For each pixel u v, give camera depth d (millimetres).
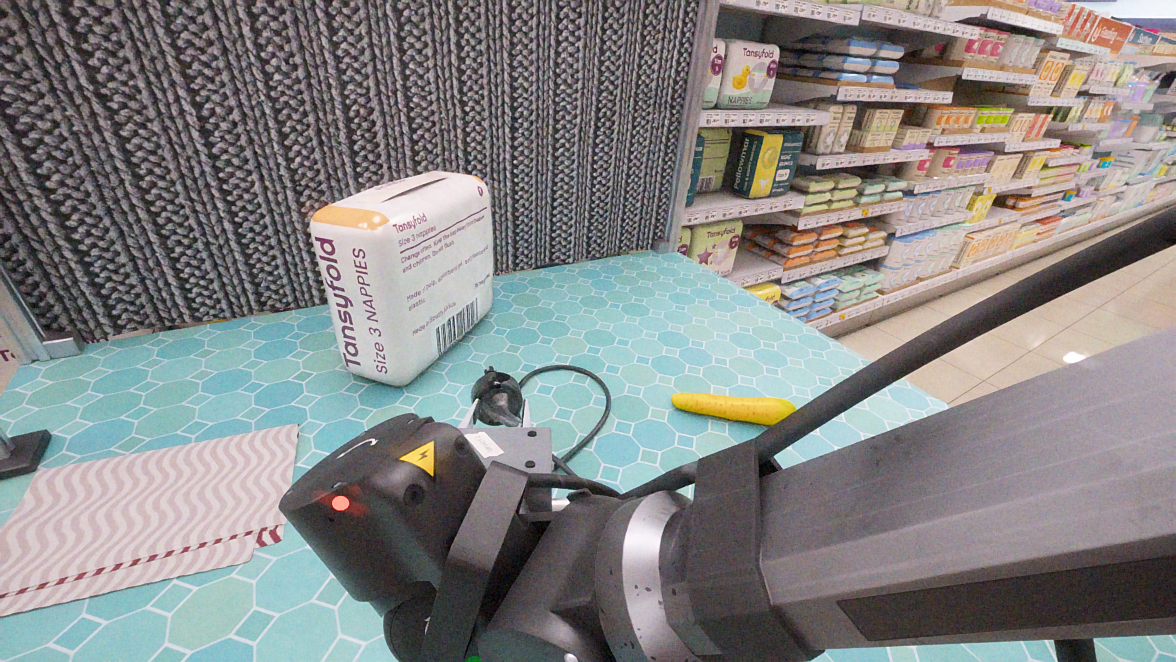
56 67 564
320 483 178
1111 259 102
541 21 815
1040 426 87
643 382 718
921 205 2597
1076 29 2611
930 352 118
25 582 403
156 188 657
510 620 144
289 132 704
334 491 165
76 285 663
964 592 84
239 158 690
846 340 2612
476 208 709
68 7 546
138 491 486
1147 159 4841
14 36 538
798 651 105
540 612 142
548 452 290
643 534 138
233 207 715
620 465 573
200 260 720
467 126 833
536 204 974
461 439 183
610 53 902
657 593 128
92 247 657
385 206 567
